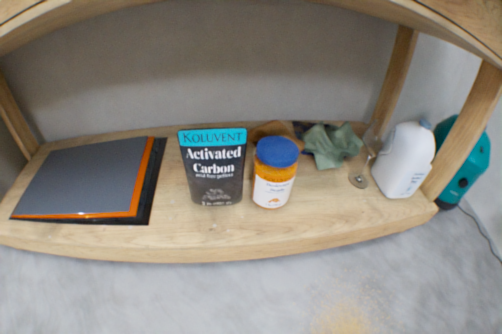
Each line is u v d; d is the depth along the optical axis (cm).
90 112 82.1
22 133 70.9
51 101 75.0
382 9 23.6
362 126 85.1
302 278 60.3
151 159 71.1
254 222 52.2
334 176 62.6
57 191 59.8
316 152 66.5
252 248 49.8
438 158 46.9
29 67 61.7
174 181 63.6
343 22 60.0
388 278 54.9
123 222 52.5
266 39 66.7
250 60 72.5
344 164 66.6
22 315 45.0
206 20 61.3
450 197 61.9
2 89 55.7
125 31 60.9
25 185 63.9
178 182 63.2
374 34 61.5
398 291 50.5
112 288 58.6
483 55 16.6
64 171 67.2
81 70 68.2
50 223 51.6
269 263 65.2
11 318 42.8
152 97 80.8
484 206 58.7
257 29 64.1
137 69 71.8
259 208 55.3
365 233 51.5
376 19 56.9
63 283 57.5
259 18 61.2
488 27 10.9
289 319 51.2
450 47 56.8
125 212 54.2
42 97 72.7
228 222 52.6
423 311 42.5
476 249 50.9
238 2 57.2
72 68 66.9
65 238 48.3
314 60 72.0
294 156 44.2
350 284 56.3
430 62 65.3
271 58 71.9
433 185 49.5
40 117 79.5
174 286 60.3
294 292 57.2
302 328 48.6
